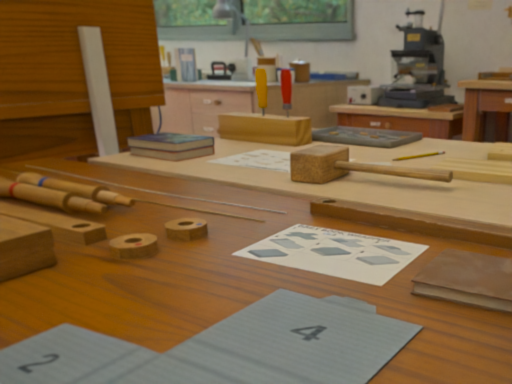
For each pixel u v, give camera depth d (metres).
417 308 0.505
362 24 3.509
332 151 1.011
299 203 0.862
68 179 1.012
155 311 0.494
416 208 0.840
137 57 1.410
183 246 0.663
